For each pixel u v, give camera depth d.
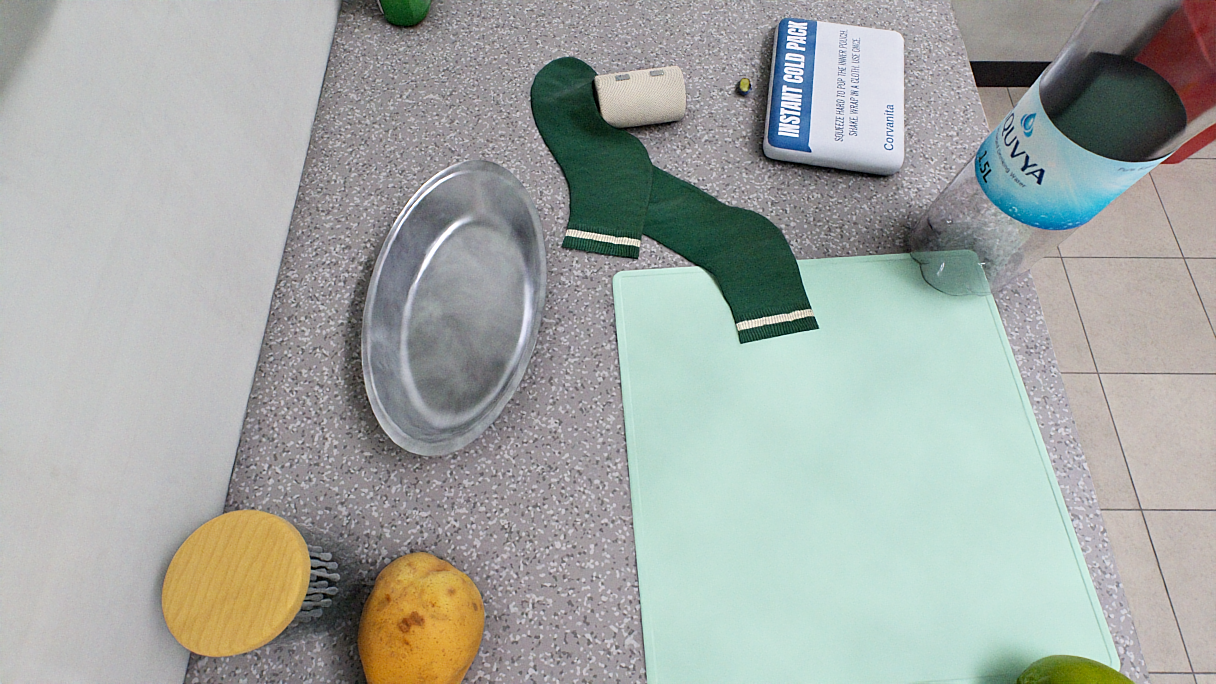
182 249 0.404
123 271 0.354
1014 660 0.409
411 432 0.434
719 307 0.507
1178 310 1.515
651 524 0.441
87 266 0.329
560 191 0.551
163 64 0.385
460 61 0.610
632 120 0.554
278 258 0.523
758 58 0.612
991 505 0.447
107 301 0.343
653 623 0.416
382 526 0.441
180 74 0.401
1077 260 1.568
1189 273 1.555
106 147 0.342
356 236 0.533
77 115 0.323
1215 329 1.496
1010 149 0.390
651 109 0.548
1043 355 0.493
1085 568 0.430
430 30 0.626
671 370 0.486
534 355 0.491
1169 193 1.647
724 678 0.404
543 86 0.594
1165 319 1.506
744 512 0.444
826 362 0.488
